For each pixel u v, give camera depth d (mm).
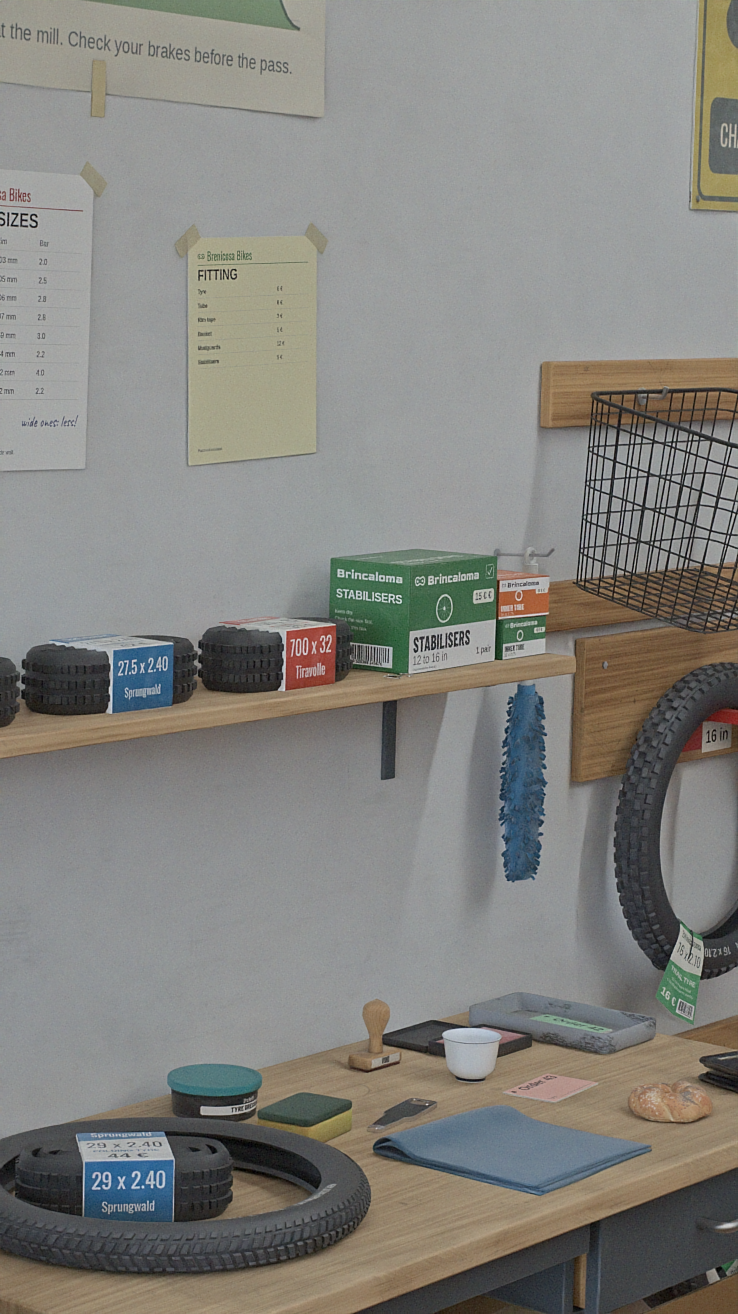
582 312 3934
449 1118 3310
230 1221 2865
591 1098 3482
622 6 3936
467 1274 3029
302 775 3602
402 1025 3793
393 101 3610
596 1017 3801
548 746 3968
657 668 4106
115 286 3291
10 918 3262
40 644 3257
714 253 4148
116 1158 2981
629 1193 3179
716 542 4220
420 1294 2974
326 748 3631
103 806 3353
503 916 3930
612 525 4029
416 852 3781
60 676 3123
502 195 3784
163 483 3376
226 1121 3189
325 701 3345
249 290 3448
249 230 3442
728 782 4301
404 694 3448
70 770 3309
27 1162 2988
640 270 4022
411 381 3685
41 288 3205
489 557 3599
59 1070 3341
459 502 3778
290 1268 2878
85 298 3255
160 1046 3461
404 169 3637
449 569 3536
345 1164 3051
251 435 3474
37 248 3195
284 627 3355
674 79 4038
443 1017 3854
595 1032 3674
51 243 3209
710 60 4090
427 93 3656
